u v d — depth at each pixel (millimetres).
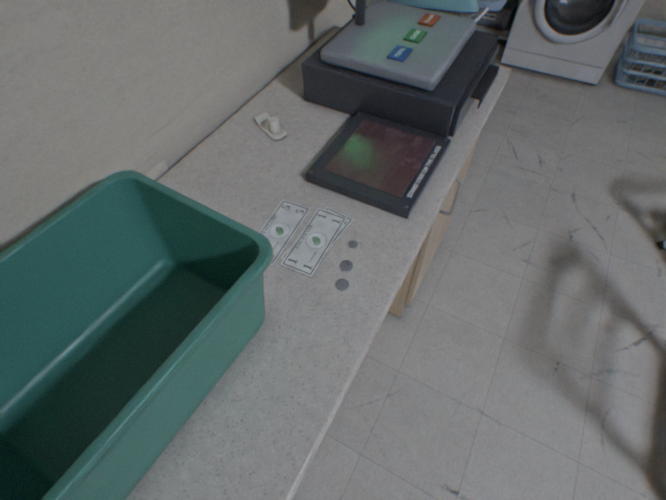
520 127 2244
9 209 636
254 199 819
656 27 2617
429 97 860
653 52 2240
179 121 876
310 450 536
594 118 2286
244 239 530
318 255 729
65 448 537
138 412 393
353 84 920
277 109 1008
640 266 1672
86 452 365
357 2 948
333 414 575
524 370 1409
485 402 1344
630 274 1648
